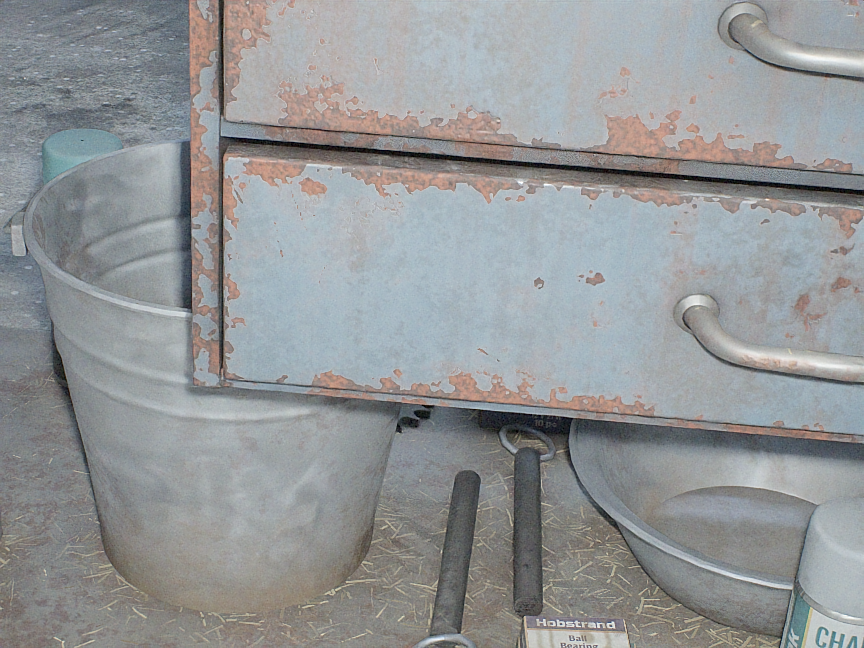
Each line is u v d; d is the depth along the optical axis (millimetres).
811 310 734
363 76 695
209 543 1051
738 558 1172
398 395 789
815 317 736
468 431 1311
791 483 1252
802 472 1250
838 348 743
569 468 1272
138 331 955
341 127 708
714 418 765
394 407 1073
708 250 724
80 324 986
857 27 670
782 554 1179
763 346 703
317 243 736
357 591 1116
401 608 1103
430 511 1208
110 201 1133
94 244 1129
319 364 766
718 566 1016
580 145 704
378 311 750
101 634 1059
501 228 725
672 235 721
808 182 721
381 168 716
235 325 759
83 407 1040
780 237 718
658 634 1095
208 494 1023
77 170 1103
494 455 1282
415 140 724
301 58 693
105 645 1050
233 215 732
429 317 750
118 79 2607
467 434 1307
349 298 748
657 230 721
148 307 934
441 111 701
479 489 1215
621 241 724
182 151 1160
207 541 1050
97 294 945
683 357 751
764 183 824
